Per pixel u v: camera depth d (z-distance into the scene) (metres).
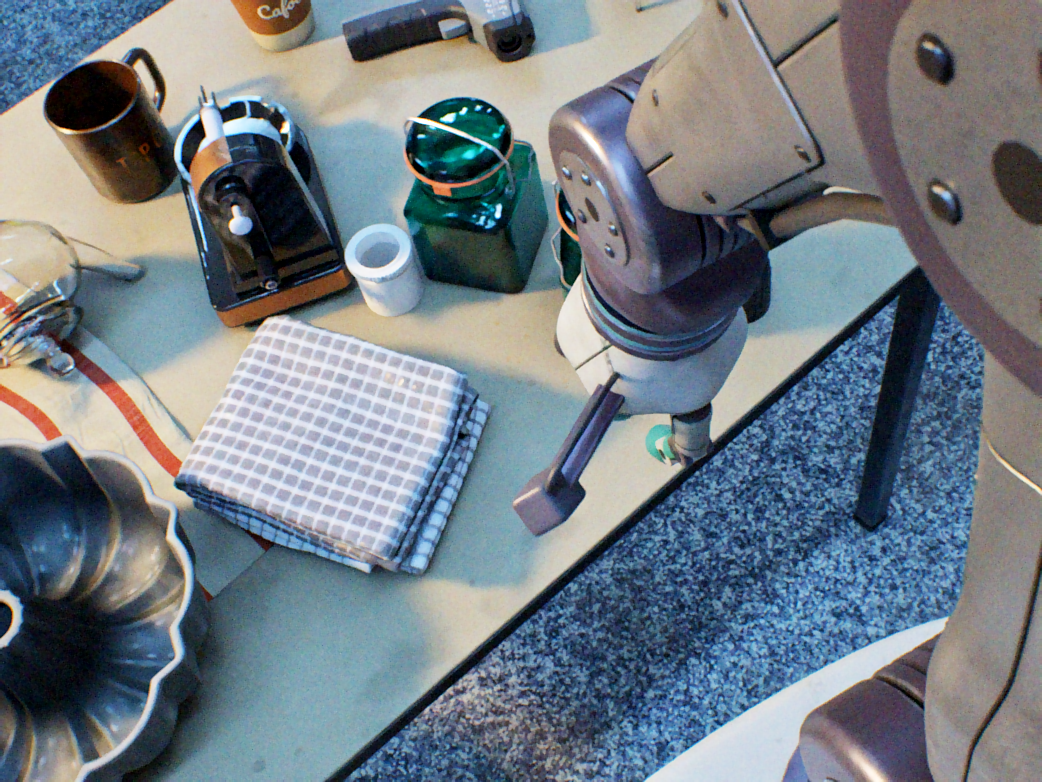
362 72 1.129
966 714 0.298
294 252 0.956
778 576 1.609
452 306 0.986
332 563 0.890
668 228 0.356
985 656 0.287
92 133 1.007
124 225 1.079
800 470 1.678
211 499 0.880
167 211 1.080
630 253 0.370
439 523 0.869
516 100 1.085
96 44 2.305
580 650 1.598
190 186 1.039
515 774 1.532
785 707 0.523
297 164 1.034
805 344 0.923
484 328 0.971
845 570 1.600
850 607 1.575
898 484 1.648
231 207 0.883
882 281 0.940
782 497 1.662
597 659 1.589
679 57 0.296
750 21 0.229
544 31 1.122
